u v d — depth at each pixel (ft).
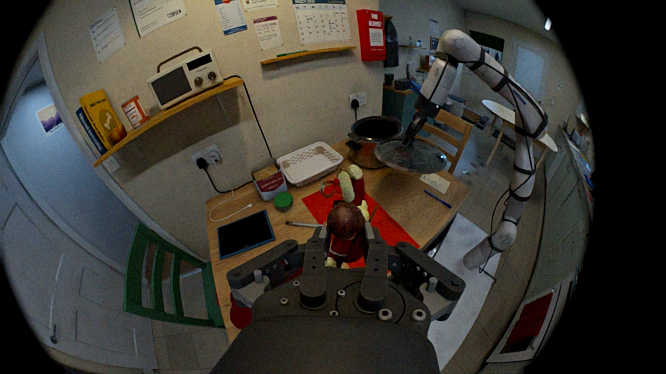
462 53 0.611
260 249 2.037
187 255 2.600
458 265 1.649
